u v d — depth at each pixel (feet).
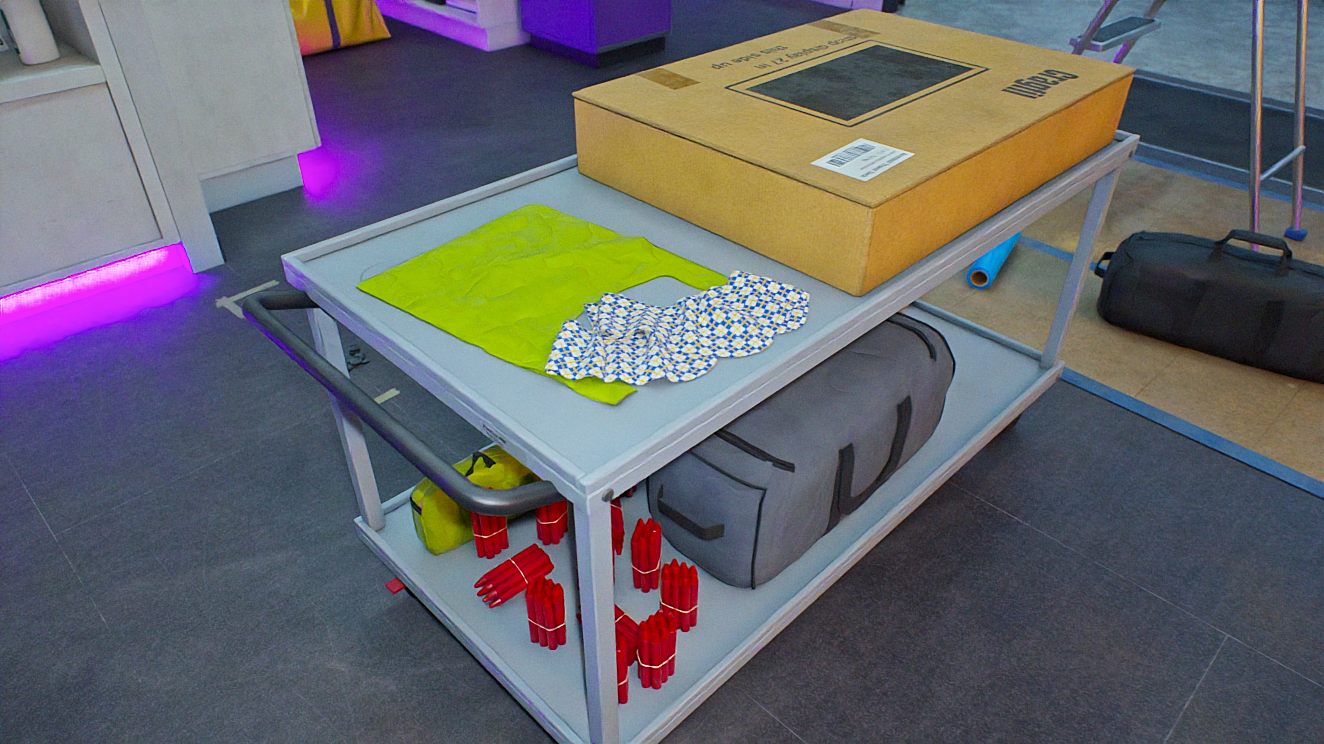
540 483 2.537
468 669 4.283
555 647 3.742
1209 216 8.475
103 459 5.487
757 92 4.060
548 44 12.565
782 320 3.153
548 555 4.023
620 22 11.881
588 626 2.877
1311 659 4.382
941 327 5.851
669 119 3.761
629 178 3.991
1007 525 5.109
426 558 4.163
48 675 4.231
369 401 2.728
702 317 3.126
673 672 3.647
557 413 2.745
